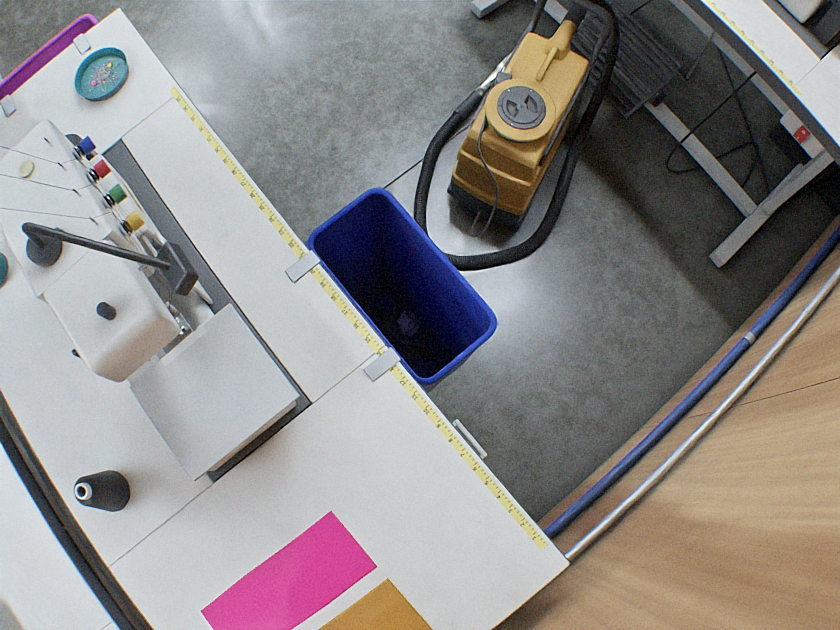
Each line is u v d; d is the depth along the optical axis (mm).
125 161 1032
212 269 989
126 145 1038
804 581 467
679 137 1841
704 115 1908
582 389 1714
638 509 1067
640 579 780
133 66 1074
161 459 922
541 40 1569
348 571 889
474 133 1511
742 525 678
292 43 1946
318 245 1118
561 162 1860
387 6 1980
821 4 1089
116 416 935
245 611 872
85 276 708
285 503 912
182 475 917
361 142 1867
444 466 927
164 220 1008
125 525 897
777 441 809
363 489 918
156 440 928
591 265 1791
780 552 549
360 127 1878
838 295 1128
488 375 1721
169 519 902
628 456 1372
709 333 1751
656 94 1820
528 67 1549
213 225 1005
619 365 1729
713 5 1121
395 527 906
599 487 1354
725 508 765
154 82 1066
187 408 847
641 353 1737
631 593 760
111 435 928
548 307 1763
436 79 1917
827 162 1429
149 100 1057
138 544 892
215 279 986
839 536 479
